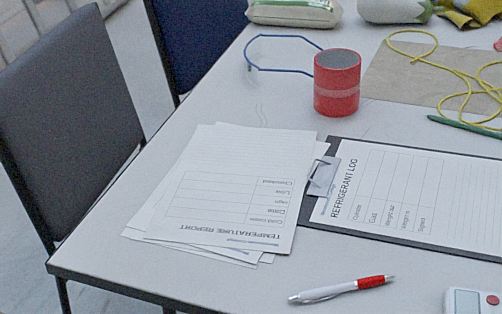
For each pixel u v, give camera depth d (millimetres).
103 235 948
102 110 1459
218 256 890
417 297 801
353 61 1135
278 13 1422
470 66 1231
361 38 1367
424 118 1109
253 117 1162
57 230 1329
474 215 901
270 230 915
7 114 1194
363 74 1247
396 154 1028
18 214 2178
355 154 1039
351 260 861
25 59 1245
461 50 1283
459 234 874
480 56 1257
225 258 885
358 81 1111
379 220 911
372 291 816
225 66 1325
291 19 1418
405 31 1371
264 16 1436
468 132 1065
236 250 891
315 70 1112
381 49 1318
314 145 1069
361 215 923
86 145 1403
